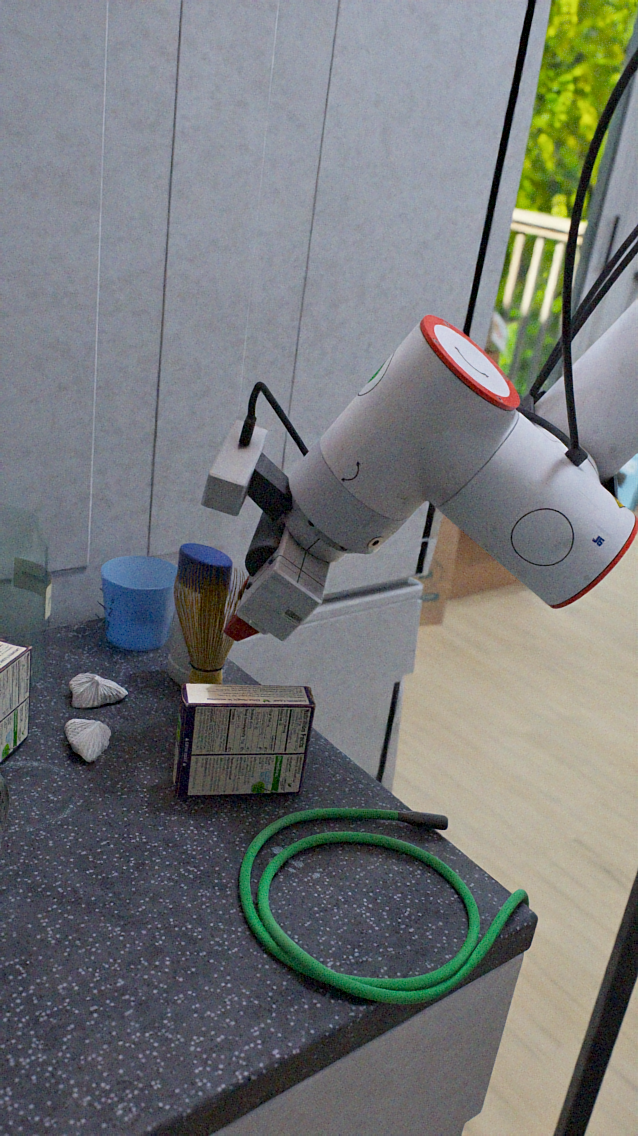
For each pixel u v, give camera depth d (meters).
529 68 0.966
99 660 0.827
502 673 2.838
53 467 0.823
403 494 0.638
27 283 0.751
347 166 0.882
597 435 0.698
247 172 0.825
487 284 1.047
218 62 0.774
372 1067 0.571
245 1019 0.527
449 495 0.630
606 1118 1.586
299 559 0.665
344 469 0.636
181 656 0.801
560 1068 1.657
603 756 2.522
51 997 0.523
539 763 2.450
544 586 0.645
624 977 1.087
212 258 0.836
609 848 2.192
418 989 0.568
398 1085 0.600
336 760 0.745
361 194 0.903
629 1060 1.693
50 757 0.702
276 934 0.567
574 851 2.165
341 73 0.842
